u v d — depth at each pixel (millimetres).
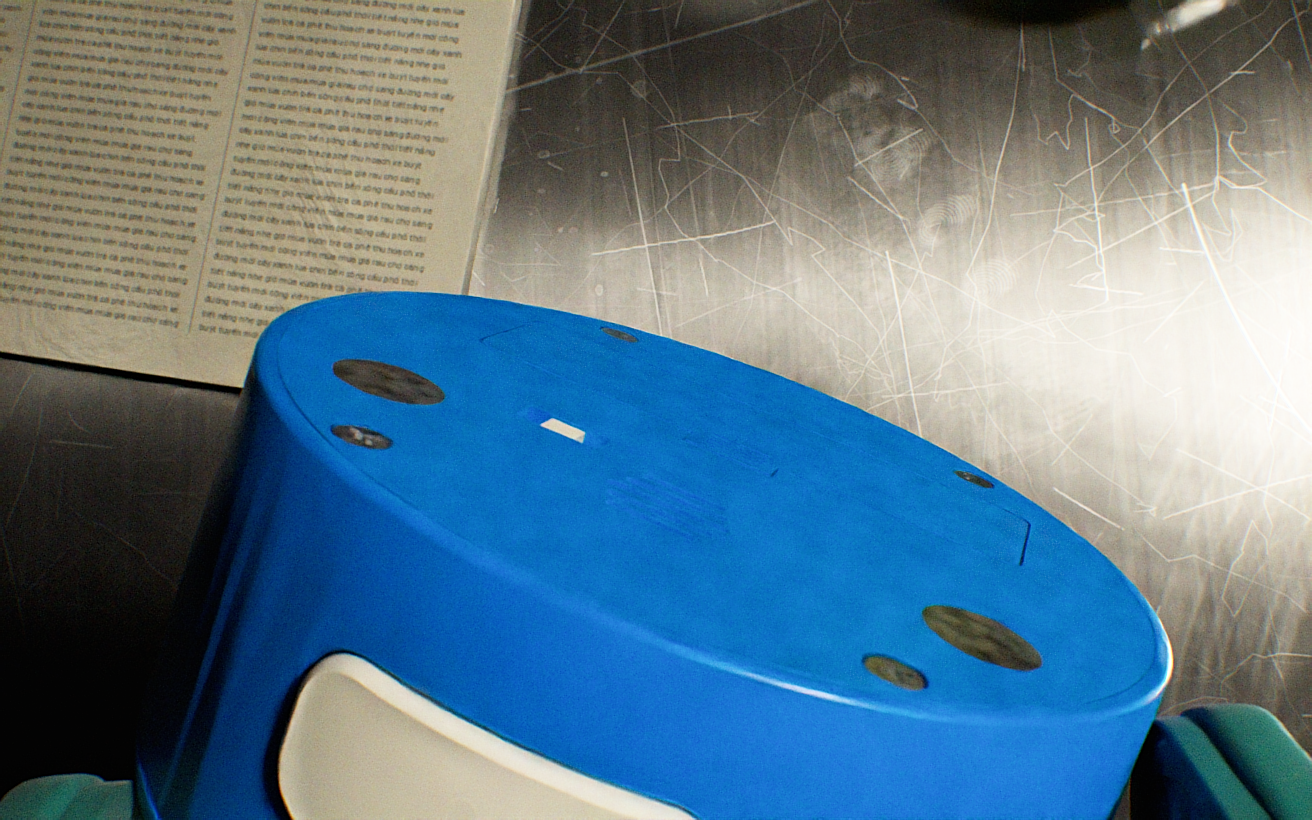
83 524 365
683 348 174
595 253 353
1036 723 103
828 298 343
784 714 96
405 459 110
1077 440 329
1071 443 330
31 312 369
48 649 362
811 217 346
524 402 133
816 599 110
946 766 100
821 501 134
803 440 152
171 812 116
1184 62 337
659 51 358
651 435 136
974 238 339
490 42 359
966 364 336
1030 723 102
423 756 99
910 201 343
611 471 123
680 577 106
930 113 345
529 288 355
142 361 362
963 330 337
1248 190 331
